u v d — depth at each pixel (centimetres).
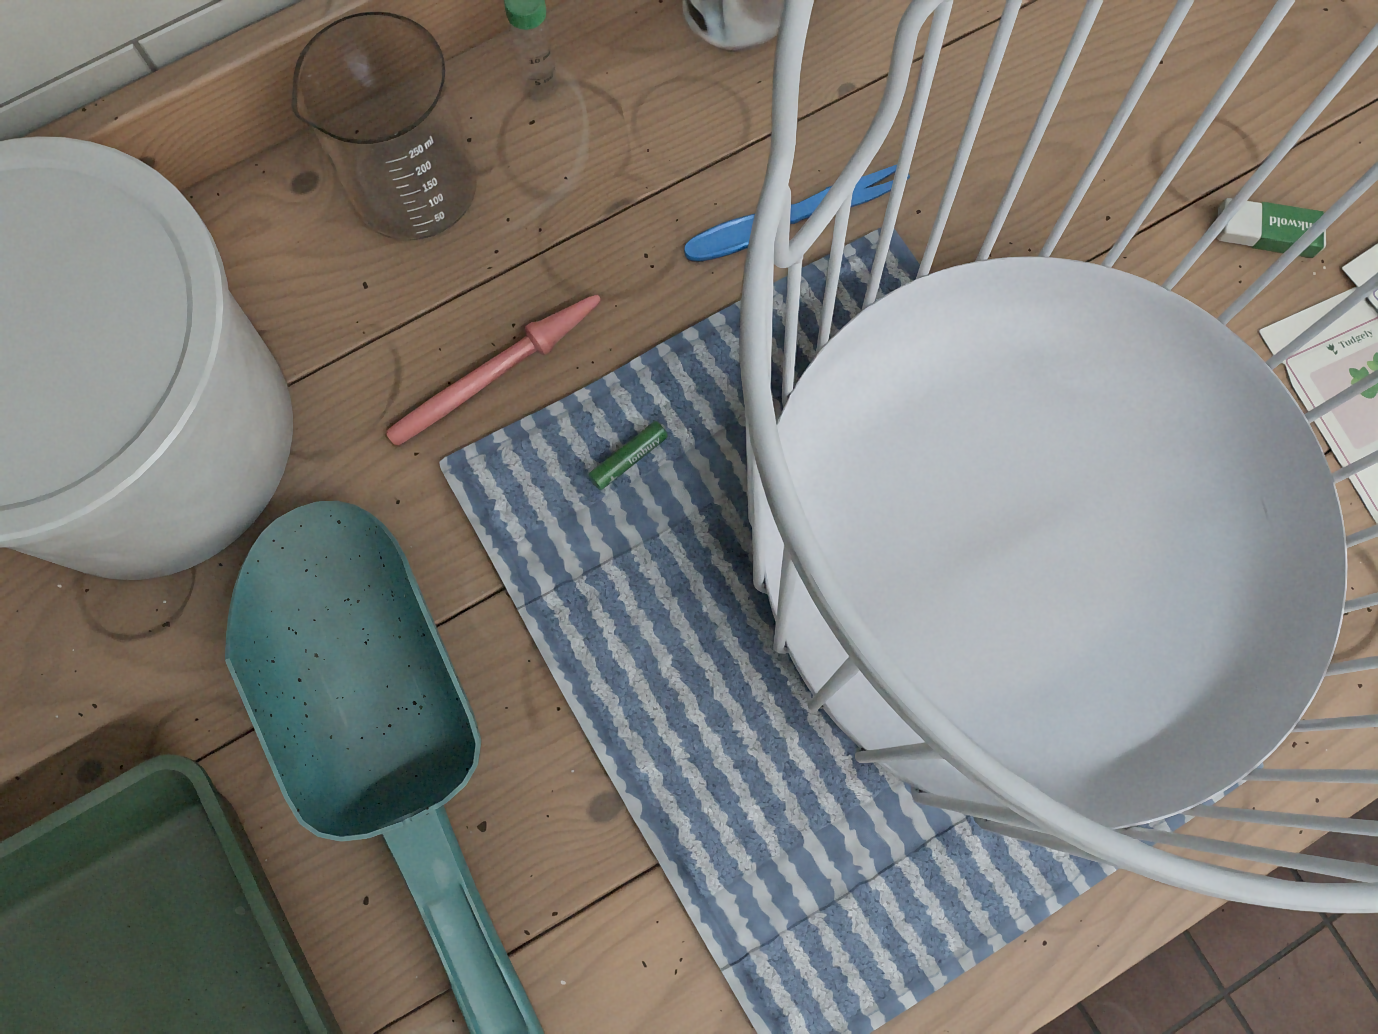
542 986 51.5
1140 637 54.6
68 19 51.1
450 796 49.2
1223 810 45.5
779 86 28.8
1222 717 52.6
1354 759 54.2
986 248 53.4
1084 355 57.9
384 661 54.2
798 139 62.8
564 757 54.2
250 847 52.0
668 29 64.6
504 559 56.2
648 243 61.1
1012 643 54.5
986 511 56.2
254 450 53.1
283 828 53.3
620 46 64.3
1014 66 64.0
